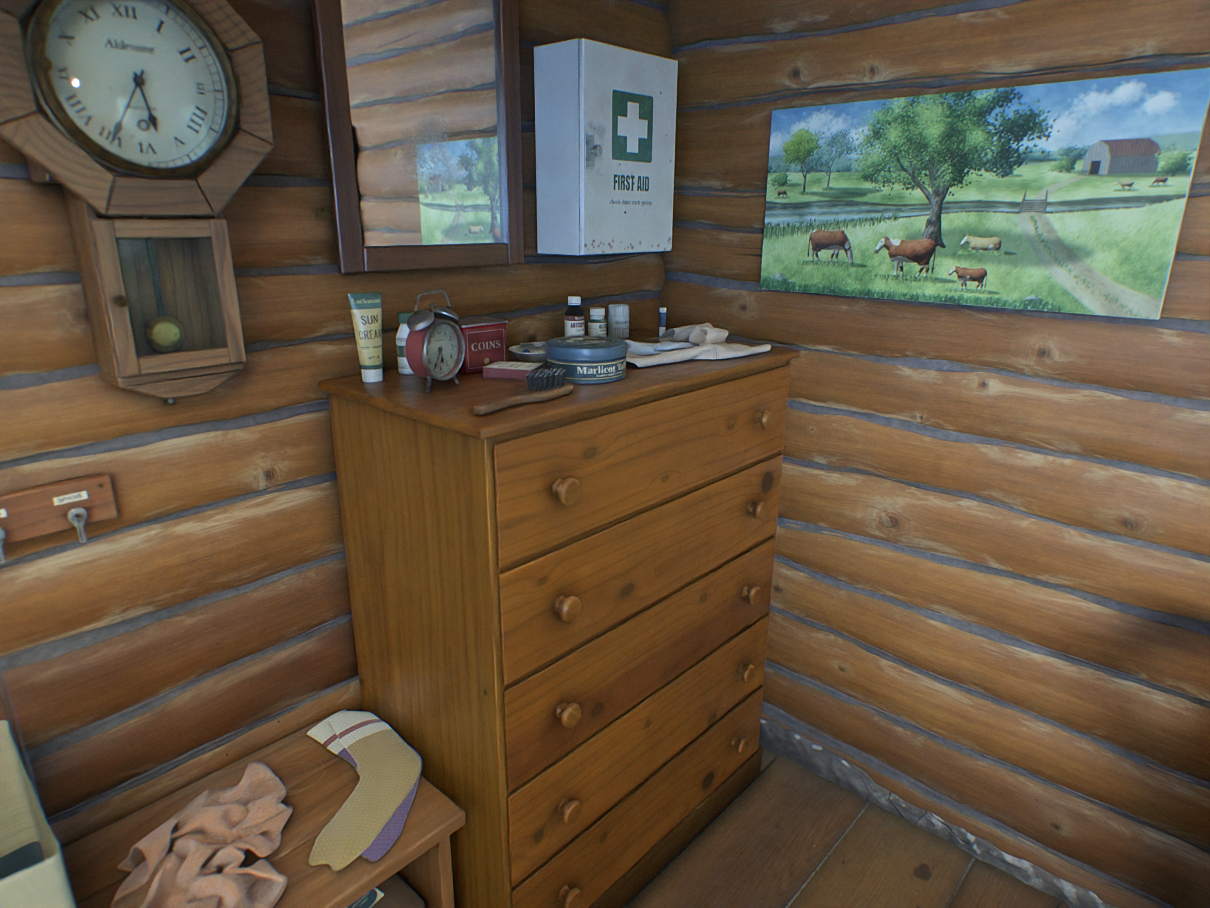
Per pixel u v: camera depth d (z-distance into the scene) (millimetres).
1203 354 1260
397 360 1365
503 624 1148
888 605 1761
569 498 1149
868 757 1887
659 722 1552
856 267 1600
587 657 1323
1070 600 1490
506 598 1140
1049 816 1604
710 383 1437
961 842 1753
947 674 1696
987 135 1381
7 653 1081
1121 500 1384
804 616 1924
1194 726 1391
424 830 1206
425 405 1147
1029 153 1343
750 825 1818
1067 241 1334
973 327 1492
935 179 1457
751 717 1878
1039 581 1523
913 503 1657
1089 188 1295
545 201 1587
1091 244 1311
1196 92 1175
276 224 1221
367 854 1153
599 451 1227
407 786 1278
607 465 1250
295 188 1241
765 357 1552
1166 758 1438
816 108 1582
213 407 1211
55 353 1042
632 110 1564
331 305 1320
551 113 1521
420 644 1307
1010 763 1650
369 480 1300
